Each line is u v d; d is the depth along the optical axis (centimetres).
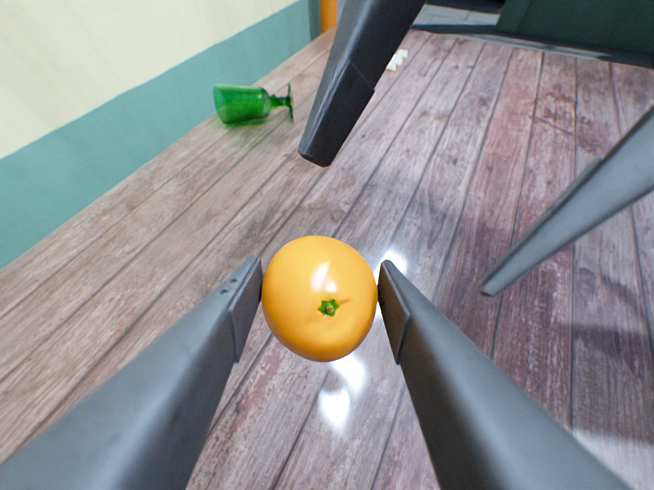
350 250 10.0
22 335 31.6
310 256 9.0
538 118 55.3
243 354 30.1
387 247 37.9
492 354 29.7
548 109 57.1
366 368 29.0
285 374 28.8
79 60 55.8
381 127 54.4
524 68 67.9
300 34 112.8
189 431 5.1
